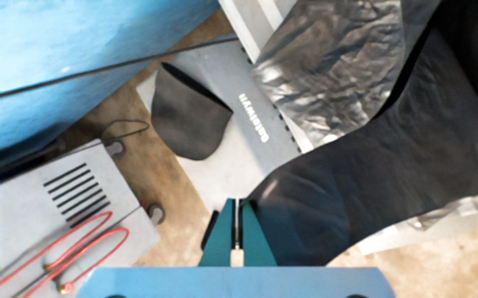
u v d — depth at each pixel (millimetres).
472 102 340
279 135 1102
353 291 88
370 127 253
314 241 194
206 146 1027
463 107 329
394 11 398
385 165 246
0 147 1618
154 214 1882
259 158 1002
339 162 225
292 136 1147
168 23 1236
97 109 1909
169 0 1036
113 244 1653
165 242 2037
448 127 312
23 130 1551
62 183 1585
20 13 678
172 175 1835
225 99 984
